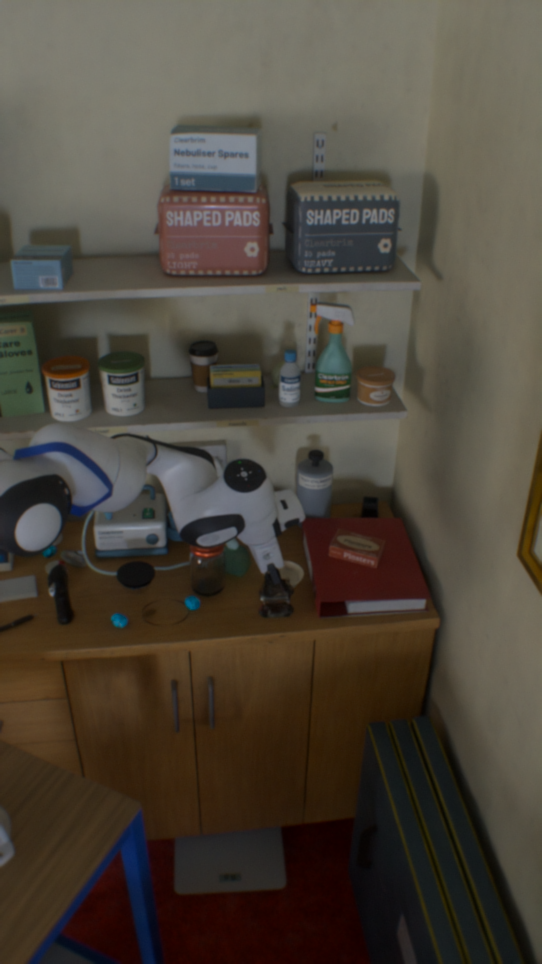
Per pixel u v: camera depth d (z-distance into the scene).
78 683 1.802
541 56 1.218
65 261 1.627
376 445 2.176
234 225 1.621
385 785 1.753
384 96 1.713
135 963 1.974
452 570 1.814
